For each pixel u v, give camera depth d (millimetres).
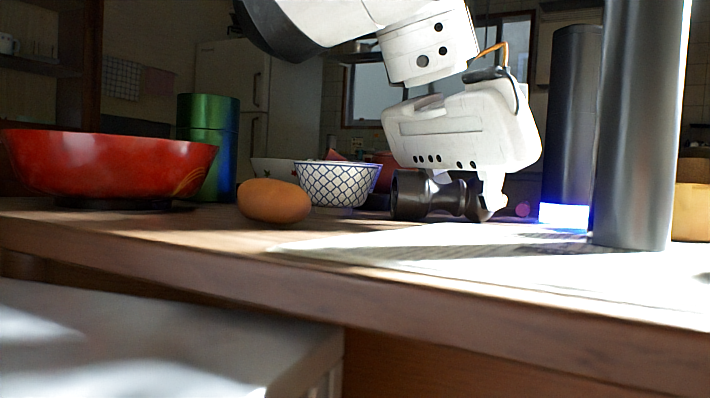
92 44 2476
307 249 274
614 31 364
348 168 534
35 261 467
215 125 644
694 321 174
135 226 351
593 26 608
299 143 3375
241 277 259
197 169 487
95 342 216
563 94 619
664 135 351
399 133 597
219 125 647
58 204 466
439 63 481
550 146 637
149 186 450
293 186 399
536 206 2412
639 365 173
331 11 407
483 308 198
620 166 358
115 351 207
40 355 198
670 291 213
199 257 273
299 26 419
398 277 222
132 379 181
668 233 360
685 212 481
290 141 3293
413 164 595
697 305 190
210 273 269
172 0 3239
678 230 482
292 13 412
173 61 3279
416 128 566
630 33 354
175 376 186
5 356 195
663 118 350
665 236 358
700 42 2556
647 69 349
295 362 206
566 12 2724
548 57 2770
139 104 3092
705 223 479
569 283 215
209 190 647
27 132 416
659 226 354
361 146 3194
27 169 433
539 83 2794
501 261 271
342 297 230
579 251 333
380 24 427
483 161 485
